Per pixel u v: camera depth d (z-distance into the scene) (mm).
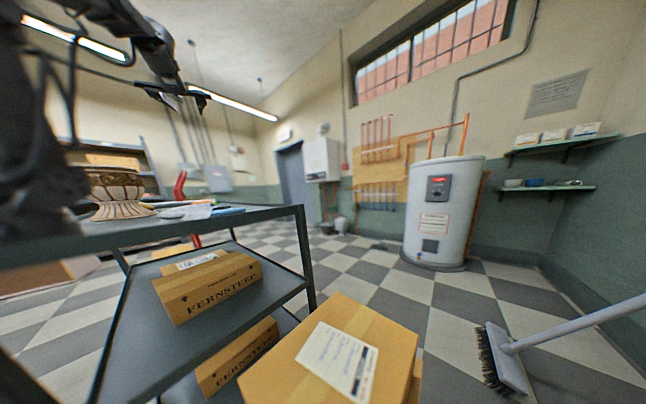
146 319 404
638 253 618
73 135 197
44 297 1132
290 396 267
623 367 547
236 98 2709
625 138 734
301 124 2367
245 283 519
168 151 2315
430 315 806
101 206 416
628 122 732
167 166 2326
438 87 1286
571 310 792
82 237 184
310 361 319
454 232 1116
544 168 1063
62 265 1269
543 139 933
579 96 912
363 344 349
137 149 1938
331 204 2434
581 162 963
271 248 1887
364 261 1432
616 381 511
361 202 2073
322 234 2338
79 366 644
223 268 504
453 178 1013
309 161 2092
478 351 623
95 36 1573
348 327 394
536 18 929
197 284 420
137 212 449
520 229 1214
